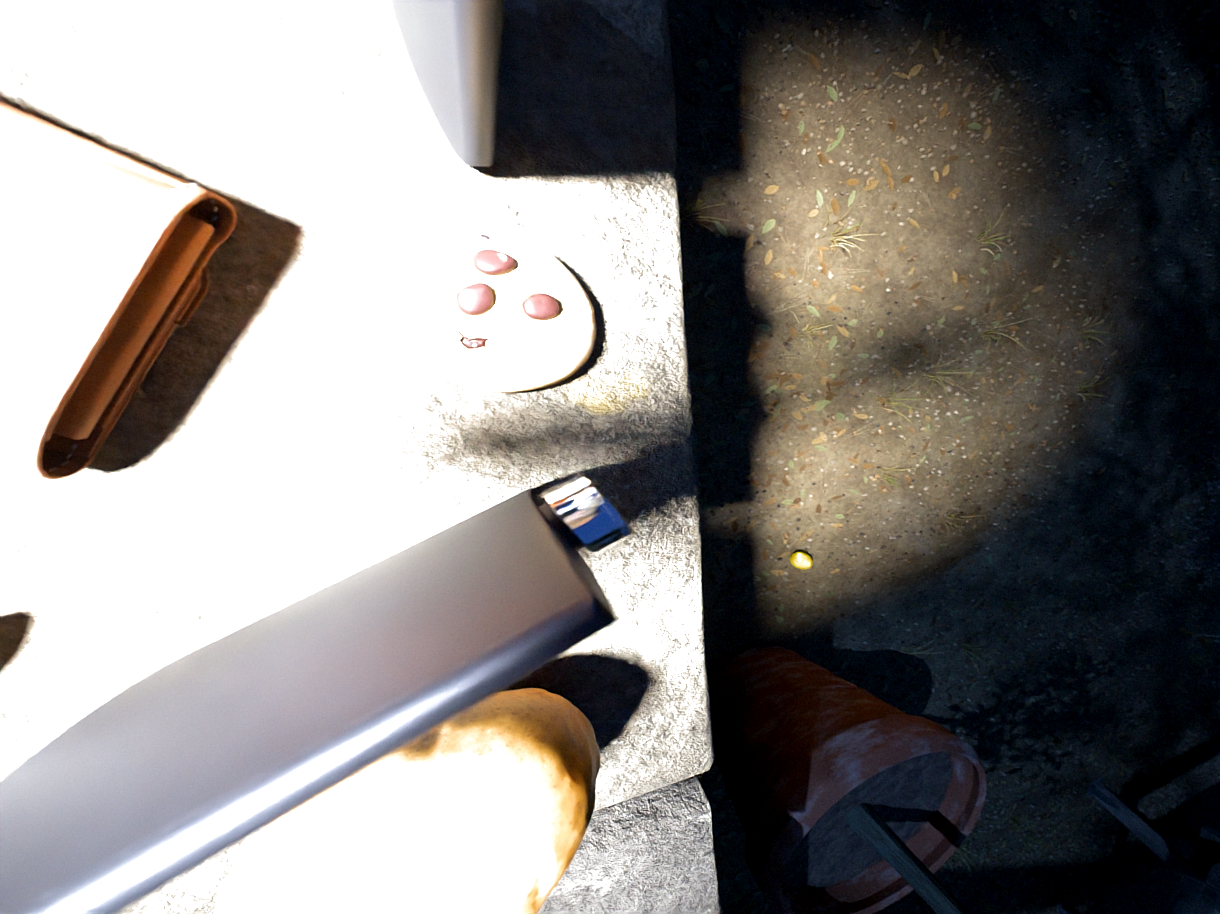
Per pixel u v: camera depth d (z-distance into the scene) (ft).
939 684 4.919
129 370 0.344
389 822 0.341
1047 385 4.301
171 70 0.326
